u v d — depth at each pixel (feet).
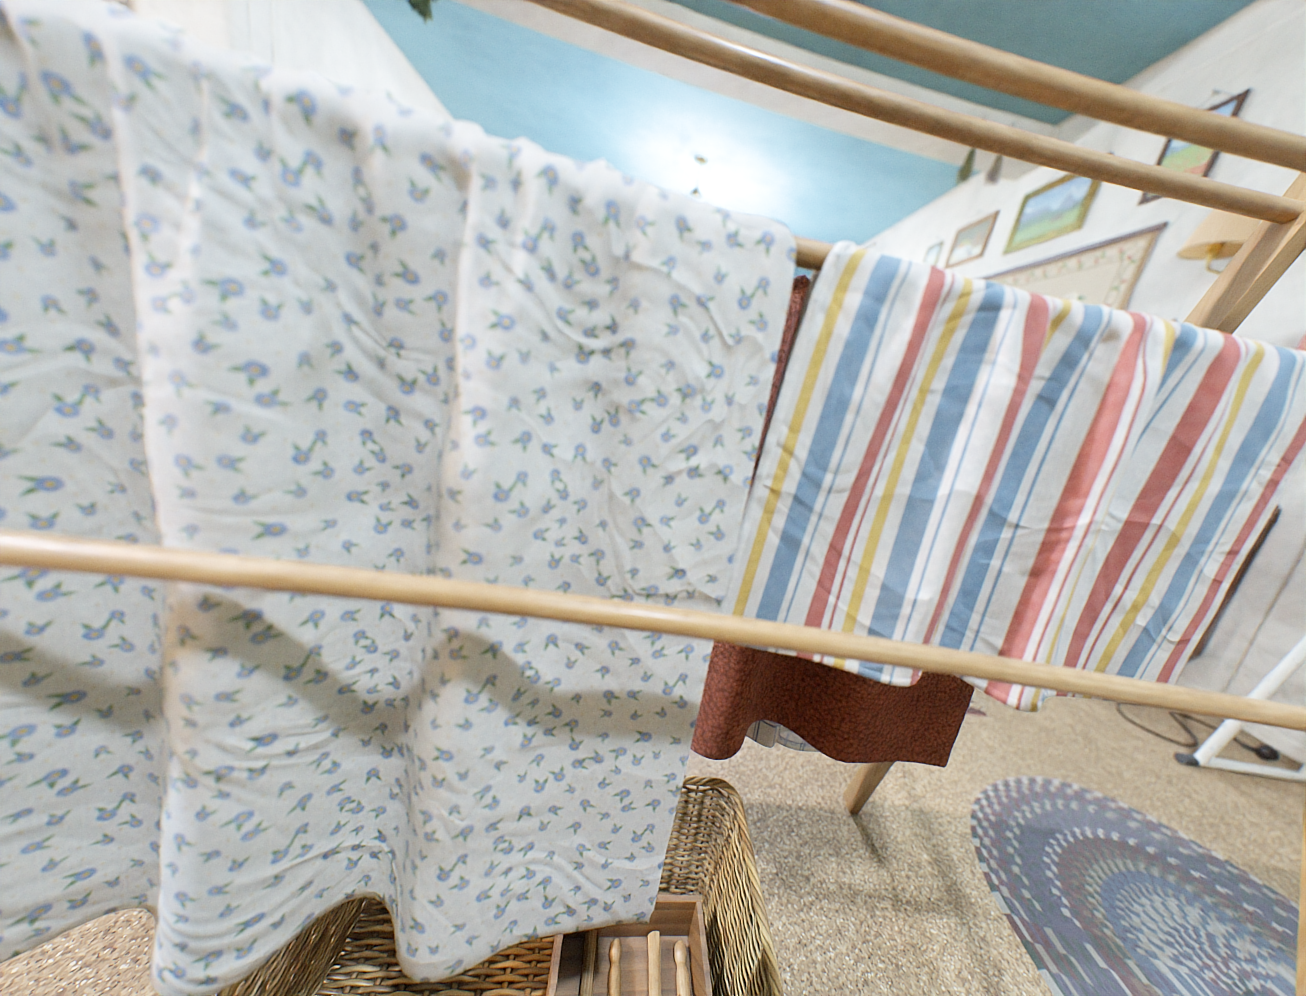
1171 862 2.779
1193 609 1.137
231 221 0.719
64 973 1.531
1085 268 6.912
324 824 1.066
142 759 1.018
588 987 1.601
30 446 0.809
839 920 2.046
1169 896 2.560
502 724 0.986
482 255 0.757
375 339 0.832
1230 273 1.332
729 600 1.030
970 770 3.104
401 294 0.797
